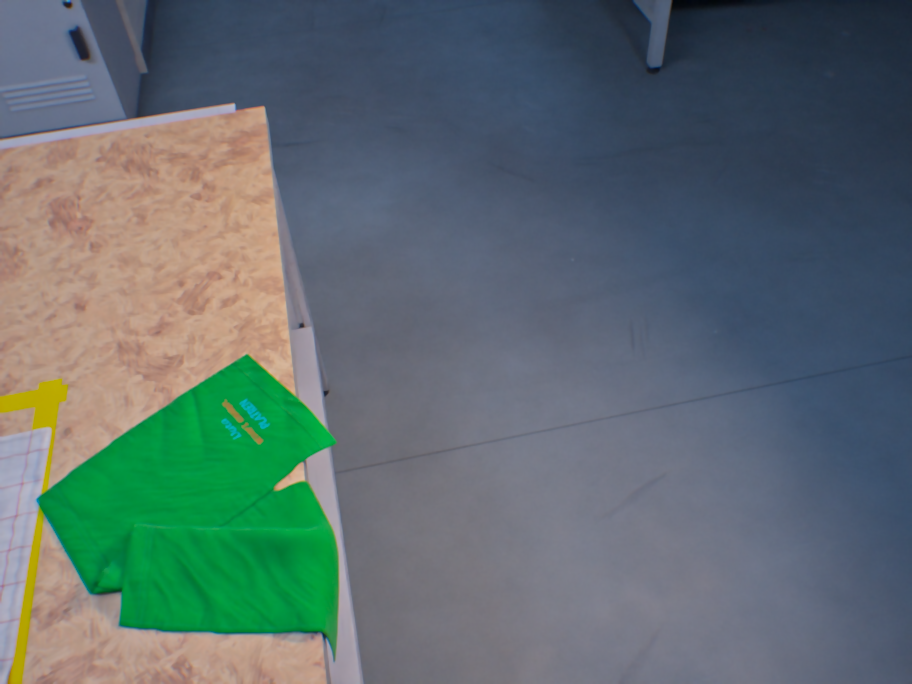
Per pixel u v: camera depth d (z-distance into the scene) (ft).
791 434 5.626
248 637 2.433
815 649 4.625
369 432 5.813
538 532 5.210
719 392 5.904
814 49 9.116
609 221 7.266
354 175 7.923
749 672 4.556
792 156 7.787
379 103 8.791
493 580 5.003
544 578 4.995
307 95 8.975
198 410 3.022
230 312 3.378
